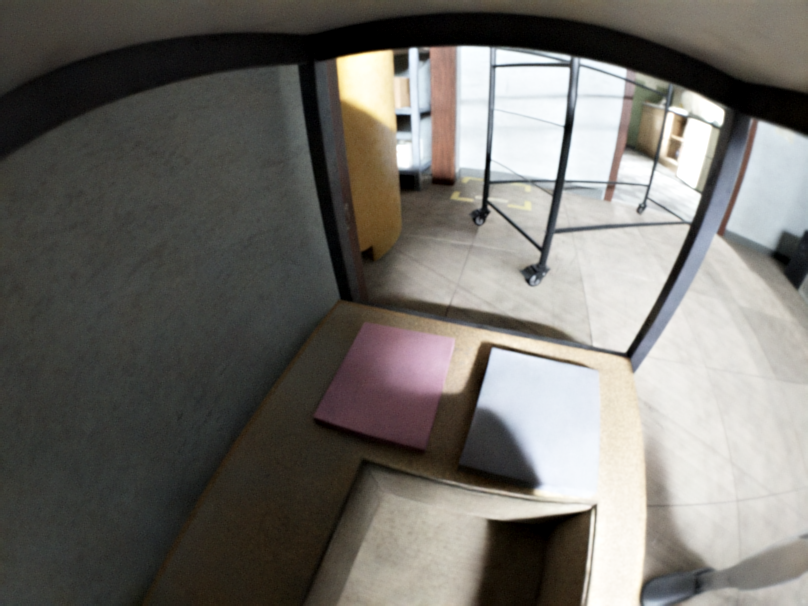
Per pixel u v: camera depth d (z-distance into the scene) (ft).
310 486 1.151
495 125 5.411
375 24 0.967
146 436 0.882
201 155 0.990
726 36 0.288
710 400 1.858
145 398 0.895
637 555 0.763
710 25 0.290
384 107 2.827
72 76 0.237
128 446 0.778
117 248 0.718
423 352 1.696
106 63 0.318
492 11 0.809
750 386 1.833
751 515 0.920
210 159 1.045
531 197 5.403
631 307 2.911
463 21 0.879
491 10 0.796
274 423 1.398
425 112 5.666
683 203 6.140
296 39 0.980
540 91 4.637
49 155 0.343
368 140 2.783
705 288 3.153
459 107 5.248
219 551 0.829
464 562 0.884
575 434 1.213
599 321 2.769
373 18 0.924
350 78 2.235
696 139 6.822
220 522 0.942
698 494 1.272
